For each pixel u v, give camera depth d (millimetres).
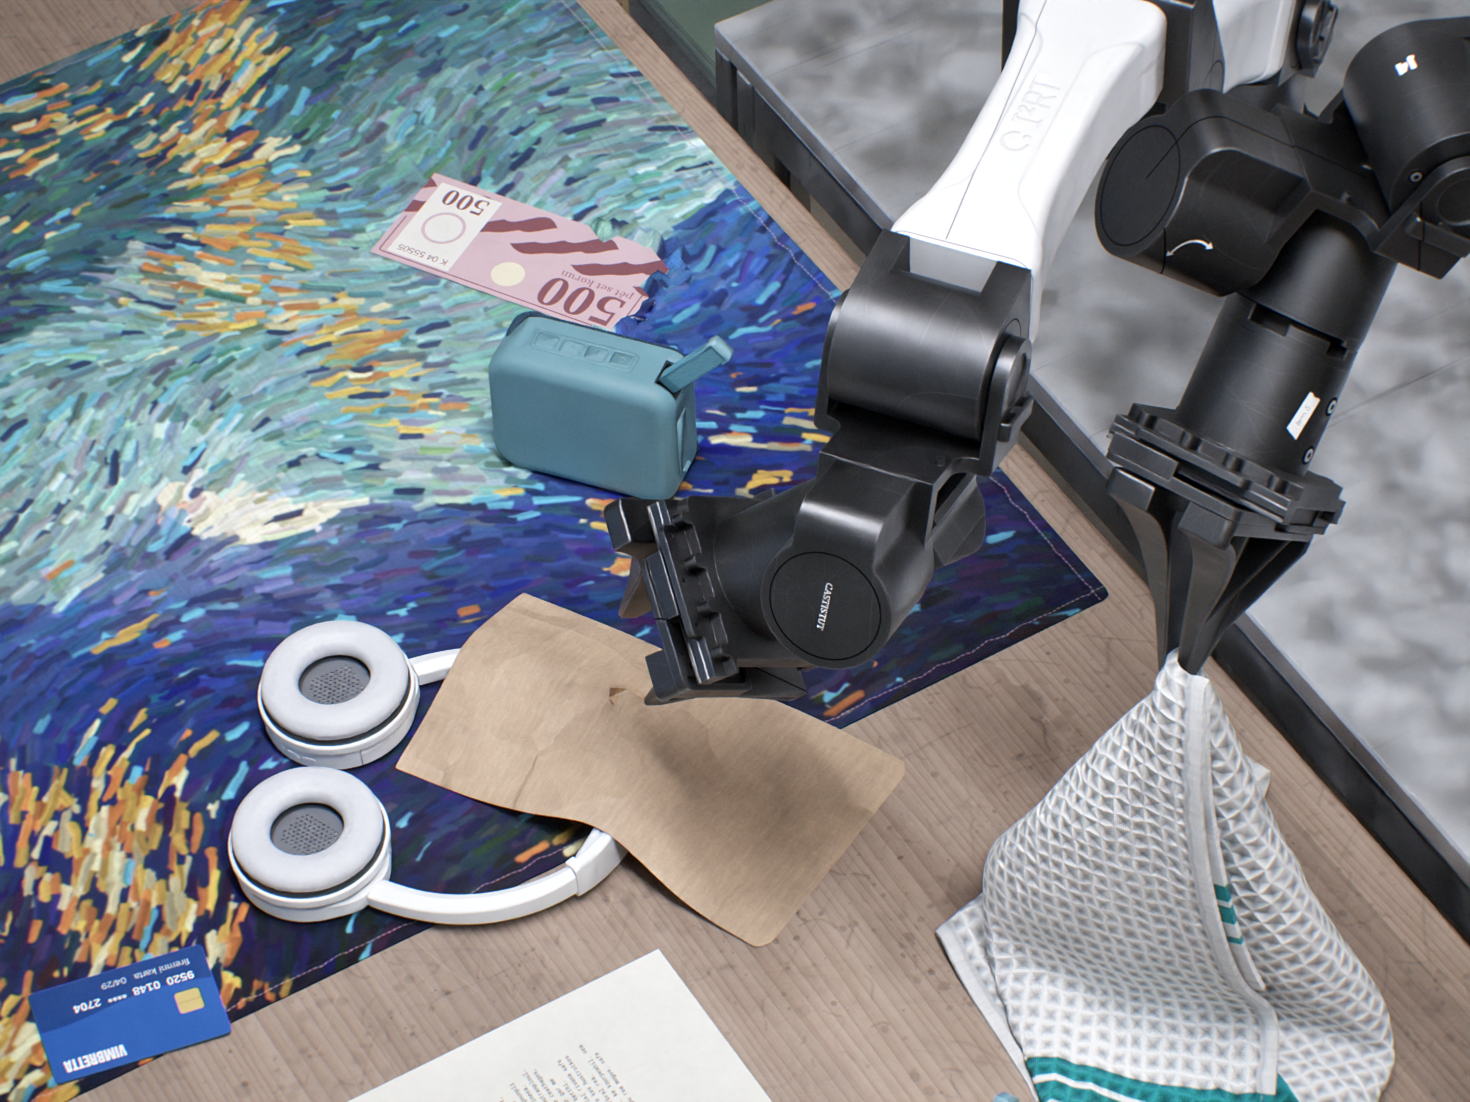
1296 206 1526
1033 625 2000
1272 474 1549
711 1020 1847
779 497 1734
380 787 1942
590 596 2020
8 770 1954
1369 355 2092
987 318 1653
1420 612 1973
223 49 2308
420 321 2154
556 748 1931
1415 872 1927
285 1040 1844
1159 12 1781
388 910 1883
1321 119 1580
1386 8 2277
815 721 1960
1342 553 2000
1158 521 1579
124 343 2149
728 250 2184
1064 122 1733
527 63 2291
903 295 1663
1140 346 2100
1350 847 1903
